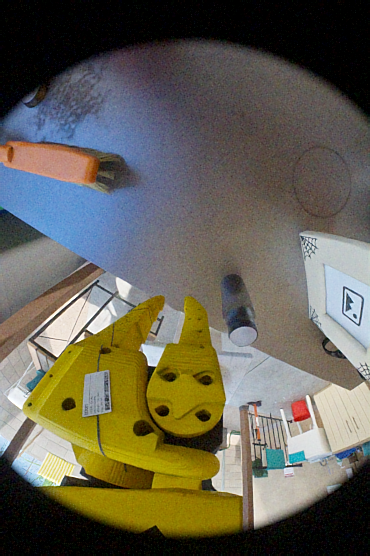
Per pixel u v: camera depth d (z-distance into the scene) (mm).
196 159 156
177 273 227
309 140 122
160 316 1414
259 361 1549
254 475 1936
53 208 199
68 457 1822
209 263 214
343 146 114
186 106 126
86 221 205
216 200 176
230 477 2657
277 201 165
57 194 188
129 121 138
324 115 102
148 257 221
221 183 165
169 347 54
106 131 145
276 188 158
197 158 155
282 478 1541
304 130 118
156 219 195
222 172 159
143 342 92
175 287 238
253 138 135
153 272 231
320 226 167
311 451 1224
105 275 1292
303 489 1173
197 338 72
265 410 2139
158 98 122
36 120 130
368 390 1137
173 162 160
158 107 128
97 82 109
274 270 205
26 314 568
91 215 200
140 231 205
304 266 195
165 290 242
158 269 228
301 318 235
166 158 158
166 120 136
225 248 201
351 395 1297
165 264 223
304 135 121
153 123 138
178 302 249
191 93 117
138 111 131
